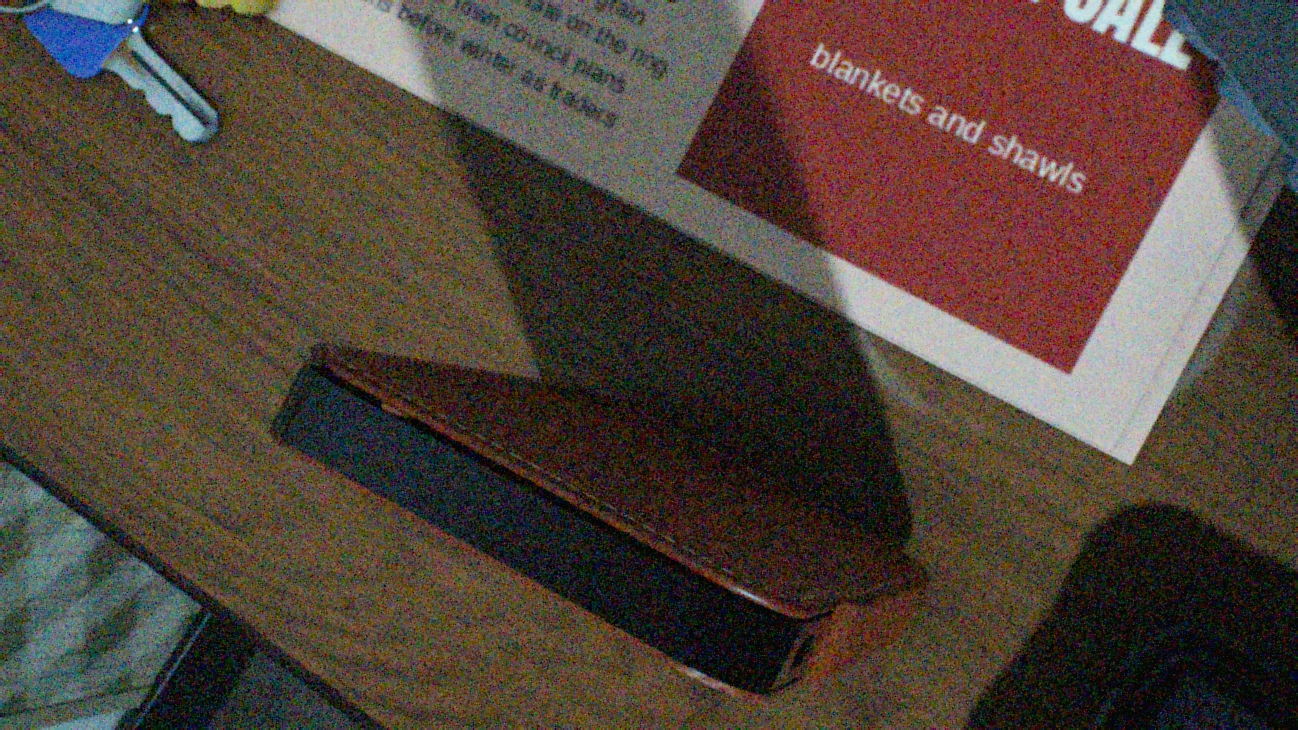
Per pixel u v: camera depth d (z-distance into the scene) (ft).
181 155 1.429
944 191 1.303
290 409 0.882
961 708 1.287
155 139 1.434
